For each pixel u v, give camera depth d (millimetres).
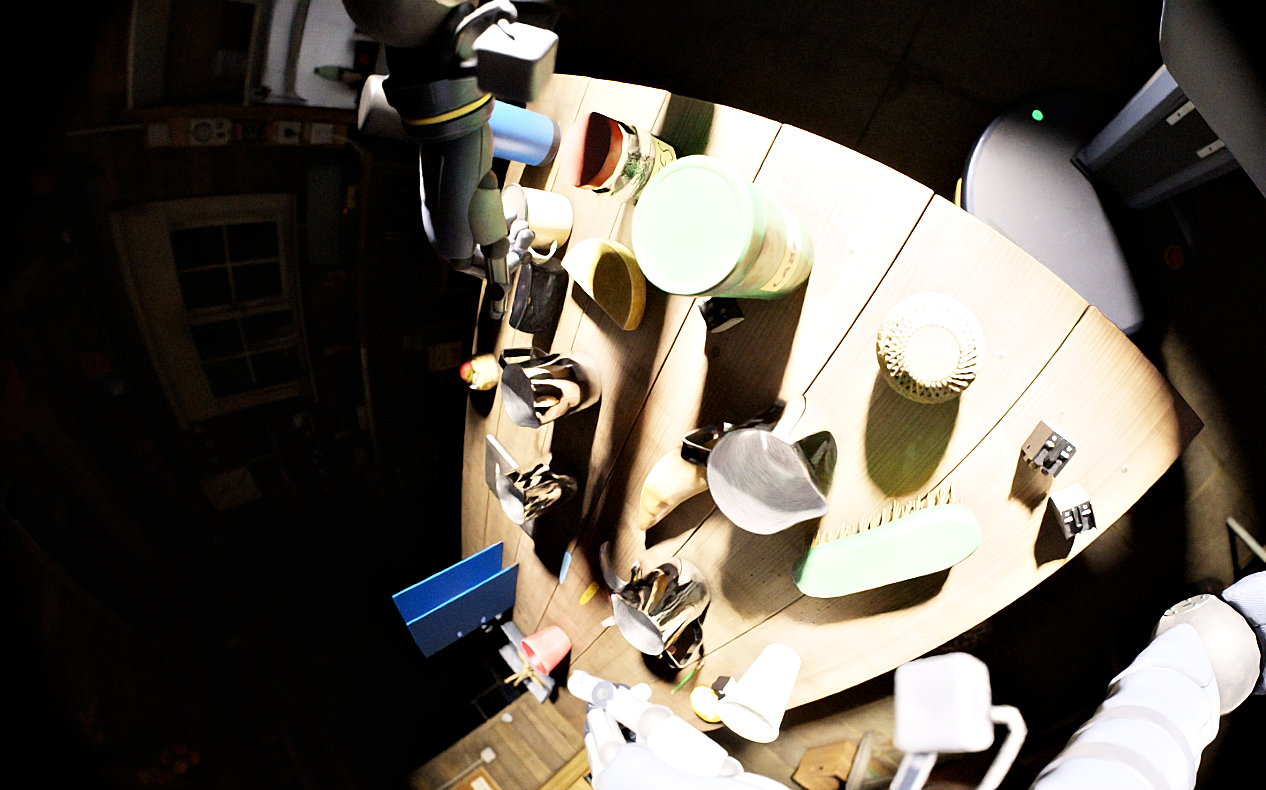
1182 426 116
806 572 305
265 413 1589
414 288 1683
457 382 2394
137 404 816
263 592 1626
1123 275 351
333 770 1108
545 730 1926
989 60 501
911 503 273
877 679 1103
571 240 466
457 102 143
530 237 269
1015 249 185
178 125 444
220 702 956
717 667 488
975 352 178
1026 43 418
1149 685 65
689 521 450
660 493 395
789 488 328
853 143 809
